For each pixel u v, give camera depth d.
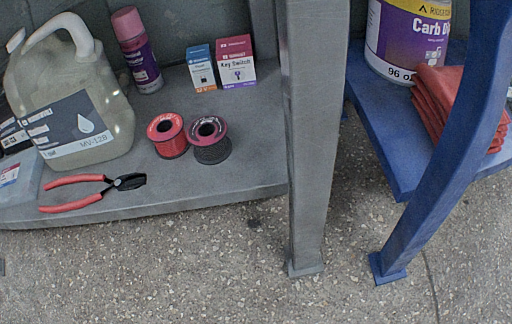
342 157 0.683
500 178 0.576
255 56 0.609
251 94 0.539
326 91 0.226
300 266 0.522
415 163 0.414
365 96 0.506
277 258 0.565
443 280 0.479
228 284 0.545
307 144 0.271
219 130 0.437
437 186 0.289
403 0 0.389
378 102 0.494
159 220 0.642
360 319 0.473
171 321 0.509
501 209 0.526
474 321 0.383
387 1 0.415
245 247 0.585
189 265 0.575
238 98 0.537
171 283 0.556
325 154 0.285
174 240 0.610
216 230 0.614
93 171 0.479
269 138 0.474
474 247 0.499
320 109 0.240
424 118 0.448
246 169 0.444
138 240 0.618
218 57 0.500
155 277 0.565
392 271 0.482
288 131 0.282
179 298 0.536
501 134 0.371
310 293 0.516
